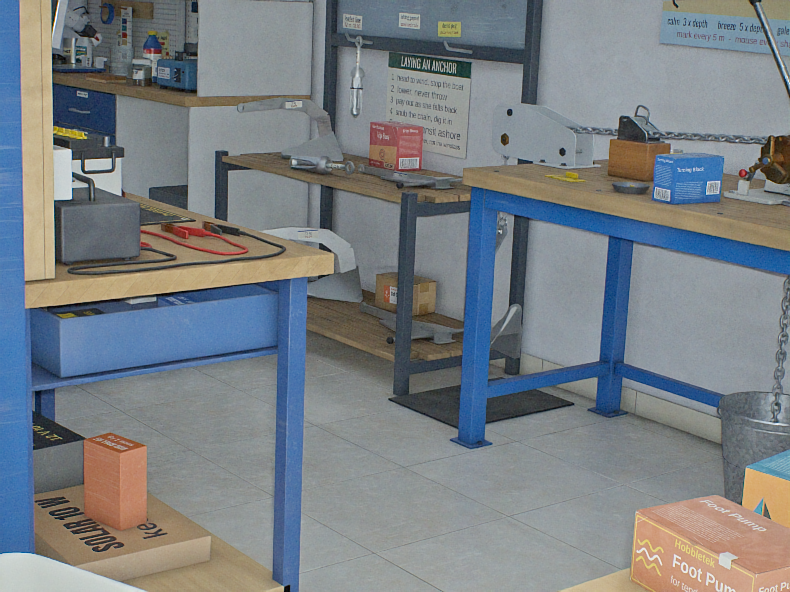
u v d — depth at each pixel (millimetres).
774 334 4127
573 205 3713
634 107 4470
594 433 4375
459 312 5274
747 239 3271
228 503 3657
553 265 4842
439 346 4845
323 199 5818
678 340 4426
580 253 4731
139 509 2863
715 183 3552
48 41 2198
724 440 3705
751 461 3622
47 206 2254
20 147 2112
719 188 3564
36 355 2471
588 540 3510
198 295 2888
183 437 4170
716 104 4208
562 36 4691
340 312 5298
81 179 2461
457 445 4203
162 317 2501
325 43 5690
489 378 4949
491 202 4005
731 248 3338
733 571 1481
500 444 4229
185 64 5673
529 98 4778
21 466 2221
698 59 4244
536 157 4262
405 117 5403
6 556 2072
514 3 4826
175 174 6277
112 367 2458
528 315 4970
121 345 2460
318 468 3951
